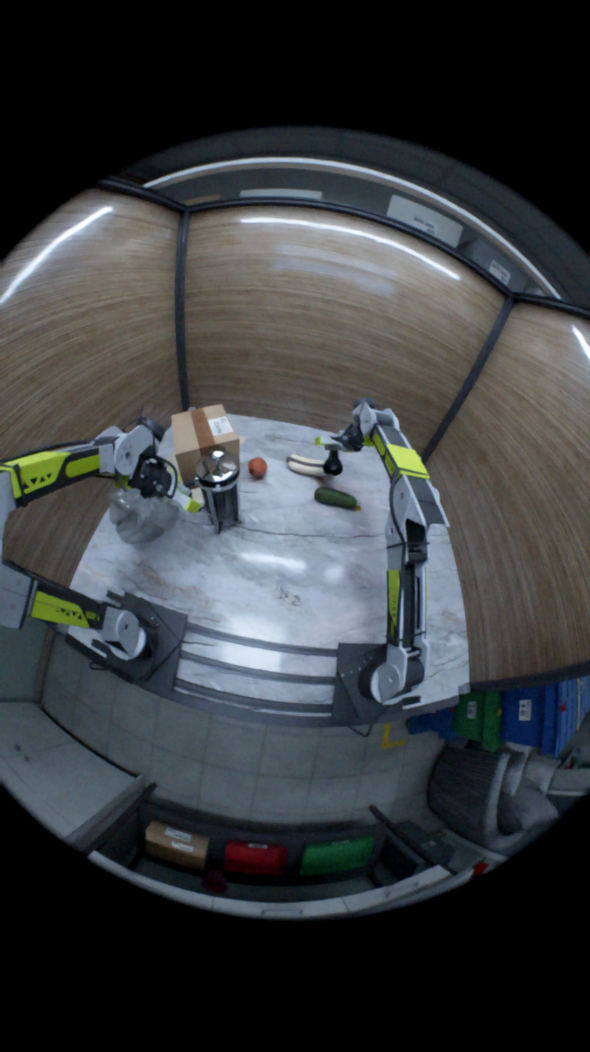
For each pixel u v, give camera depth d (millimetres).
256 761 719
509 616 365
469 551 598
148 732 661
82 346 222
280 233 264
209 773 604
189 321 535
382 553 627
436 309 407
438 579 607
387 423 408
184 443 531
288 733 864
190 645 396
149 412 626
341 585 549
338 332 577
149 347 463
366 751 811
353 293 441
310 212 189
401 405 779
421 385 680
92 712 580
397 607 295
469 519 623
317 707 350
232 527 589
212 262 340
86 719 527
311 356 672
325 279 410
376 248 277
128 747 542
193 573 494
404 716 358
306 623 479
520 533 390
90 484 429
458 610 550
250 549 562
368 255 307
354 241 270
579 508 201
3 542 150
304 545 598
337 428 934
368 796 581
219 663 373
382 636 483
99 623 191
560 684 212
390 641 315
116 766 409
